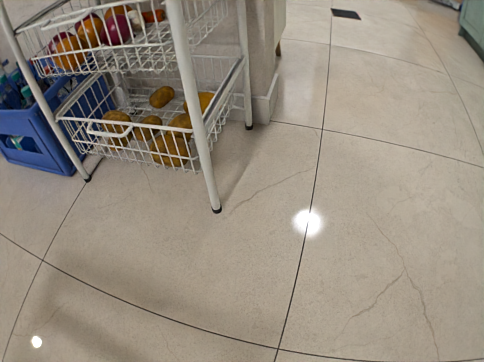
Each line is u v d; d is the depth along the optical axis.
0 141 0.749
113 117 0.684
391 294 0.519
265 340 0.494
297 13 1.435
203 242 0.633
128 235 0.653
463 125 0.816
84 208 0.709
